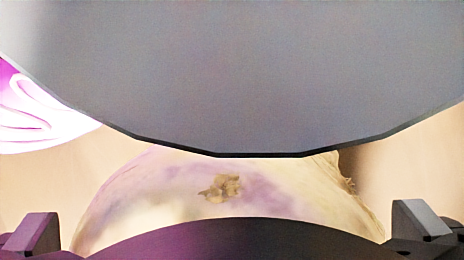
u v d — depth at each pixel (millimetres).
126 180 242
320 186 240
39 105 339
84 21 122
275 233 112
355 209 245
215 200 229
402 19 116
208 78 120
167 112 122
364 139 119
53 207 383
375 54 117
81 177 379
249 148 121
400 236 233
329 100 119
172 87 121
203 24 120
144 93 122
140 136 123
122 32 121
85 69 123
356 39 117
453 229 227
